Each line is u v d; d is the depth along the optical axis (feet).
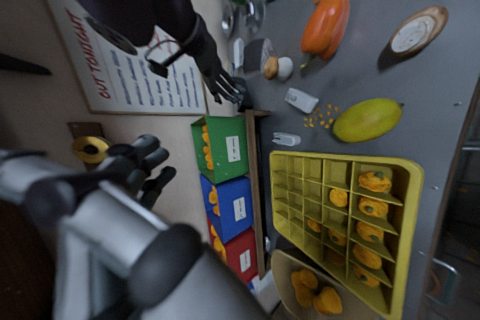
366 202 0.908
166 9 0.633
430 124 0.714
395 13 0.750
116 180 0.173
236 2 1.664
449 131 0.677
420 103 0.727
